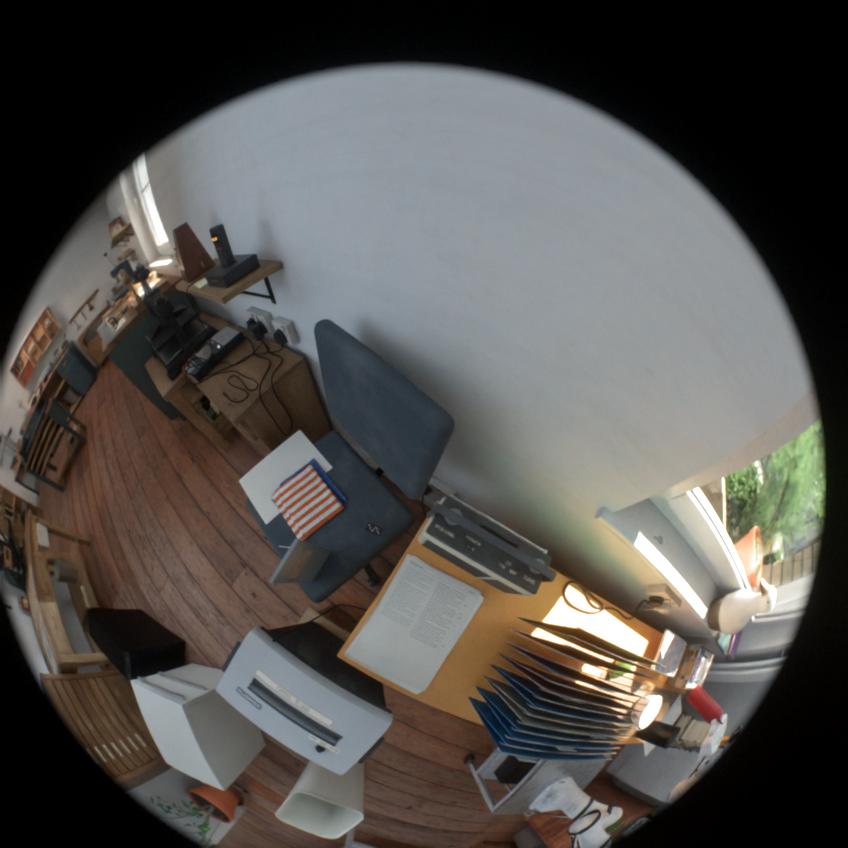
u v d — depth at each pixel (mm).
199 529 1183
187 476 1289
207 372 750
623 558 570
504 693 366
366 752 352
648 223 77
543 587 600
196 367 713
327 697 389
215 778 286
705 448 211
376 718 380
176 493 1245
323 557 705
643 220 79
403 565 606
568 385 351
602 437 374
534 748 236
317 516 776
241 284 415
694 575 422
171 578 1057
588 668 505
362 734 359
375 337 549
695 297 99
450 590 589
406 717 912
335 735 351
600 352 267
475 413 564
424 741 854
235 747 529
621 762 529
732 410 136
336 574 730
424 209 230
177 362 773
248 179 211
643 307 171
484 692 438
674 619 541
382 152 148
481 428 593
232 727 603
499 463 658
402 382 415
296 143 128
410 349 519
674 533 471
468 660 531
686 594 403
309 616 837
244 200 278
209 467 1319
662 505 475
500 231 212
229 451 1362
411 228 269
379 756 804
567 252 186
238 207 302
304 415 994
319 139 123
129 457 1308
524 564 473
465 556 490
